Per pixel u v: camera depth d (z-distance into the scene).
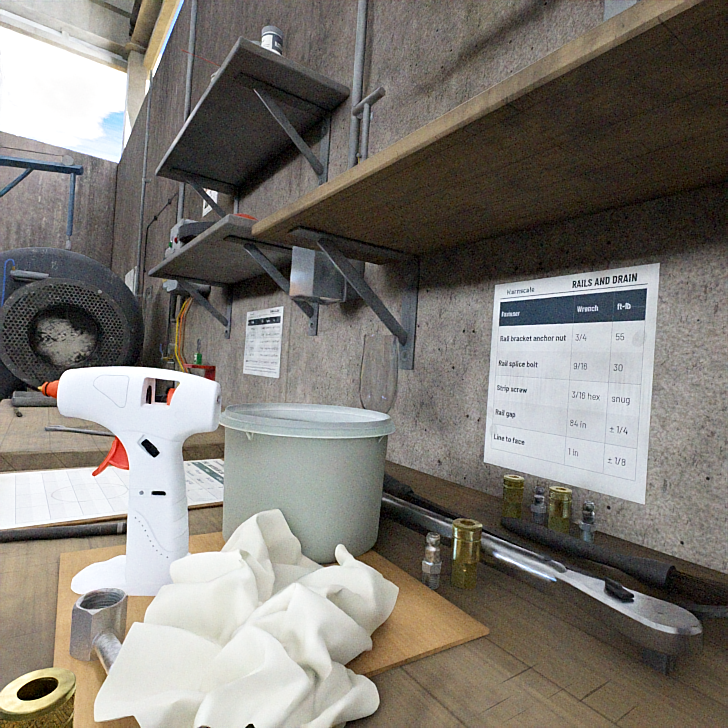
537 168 0.445
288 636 0.220
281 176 1.344
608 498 0.526
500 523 0.523
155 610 0.262
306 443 0.368
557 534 0.451
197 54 2.284
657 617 0.270
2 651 0.251
